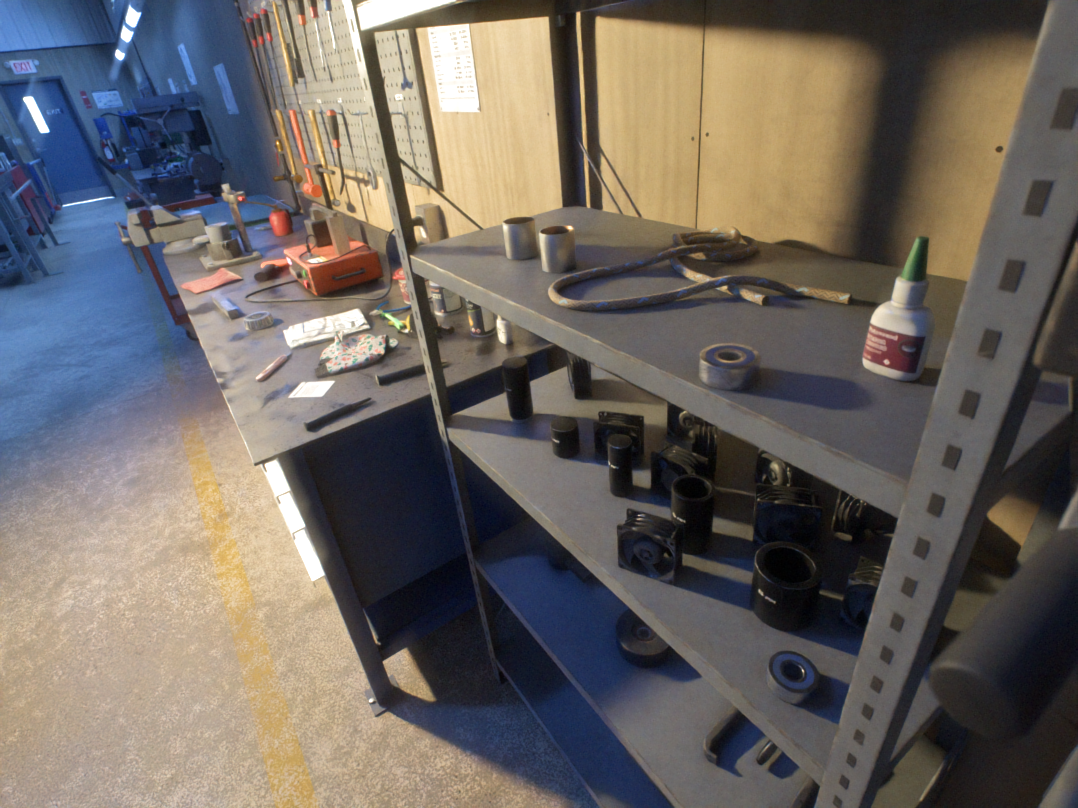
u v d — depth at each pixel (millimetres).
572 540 864
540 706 1433
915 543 388
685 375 534
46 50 10354
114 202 11051
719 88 850
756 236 889
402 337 1551
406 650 1754
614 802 1233
